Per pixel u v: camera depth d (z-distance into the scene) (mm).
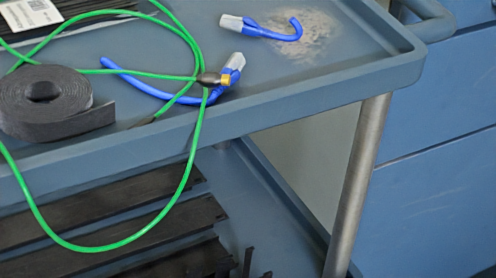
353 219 881
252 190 1074
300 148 1178
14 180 576
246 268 935
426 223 1239
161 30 765
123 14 778
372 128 802
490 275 1489
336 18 816
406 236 1231
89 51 727
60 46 727
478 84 1085
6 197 581
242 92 707
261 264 980
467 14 981
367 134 807
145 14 782
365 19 809
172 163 1096
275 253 996
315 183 1167
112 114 652
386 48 785
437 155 1138
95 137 642
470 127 1140
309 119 1136
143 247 968
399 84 748
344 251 913
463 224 1307
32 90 656
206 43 757
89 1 778
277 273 972
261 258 987
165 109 666
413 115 1048
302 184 1200
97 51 728
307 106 697
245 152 1117
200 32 770
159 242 978
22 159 582
